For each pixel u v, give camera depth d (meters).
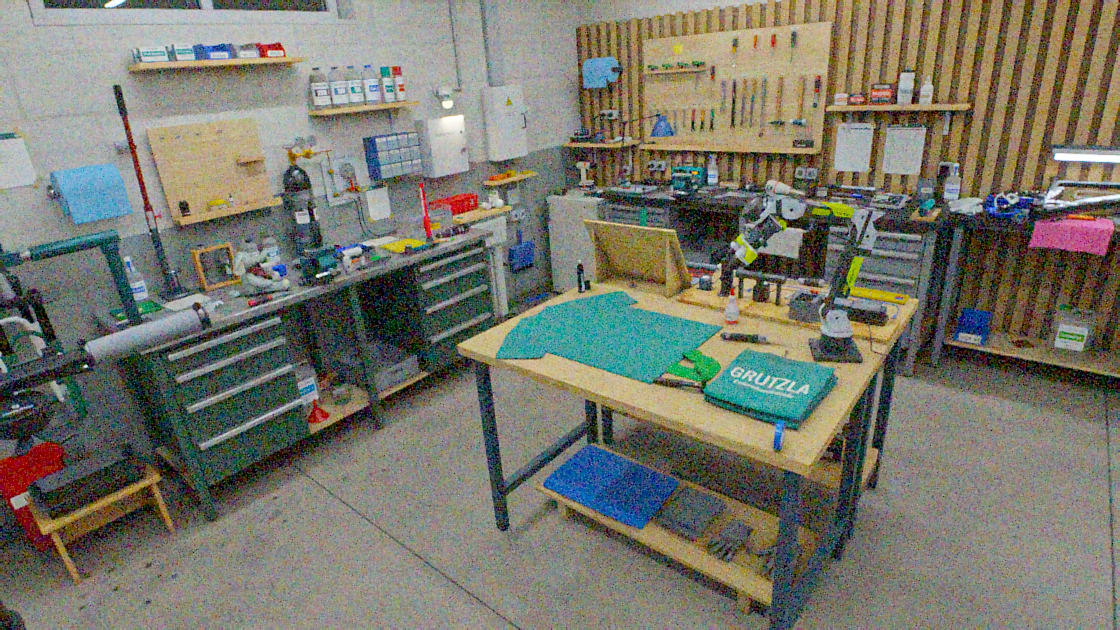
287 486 2.812
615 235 2.500
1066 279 3.220
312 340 3.432
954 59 3.233
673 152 4.549
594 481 2.487
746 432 1.505
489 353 2.046
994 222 2.975
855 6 3.457
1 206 2.317
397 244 3.346
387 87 3.439
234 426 2.599
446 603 2.115
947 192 3.361
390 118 3.618
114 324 2.464
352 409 3.120
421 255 3.163
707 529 2.206
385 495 2.705
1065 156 3.003
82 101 2.455
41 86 2.341
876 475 2.487
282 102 3.101
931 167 3.469
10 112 2.283
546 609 2.063
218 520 2.610
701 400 1.664
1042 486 2.444
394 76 3.490
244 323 2.565
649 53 4.347
